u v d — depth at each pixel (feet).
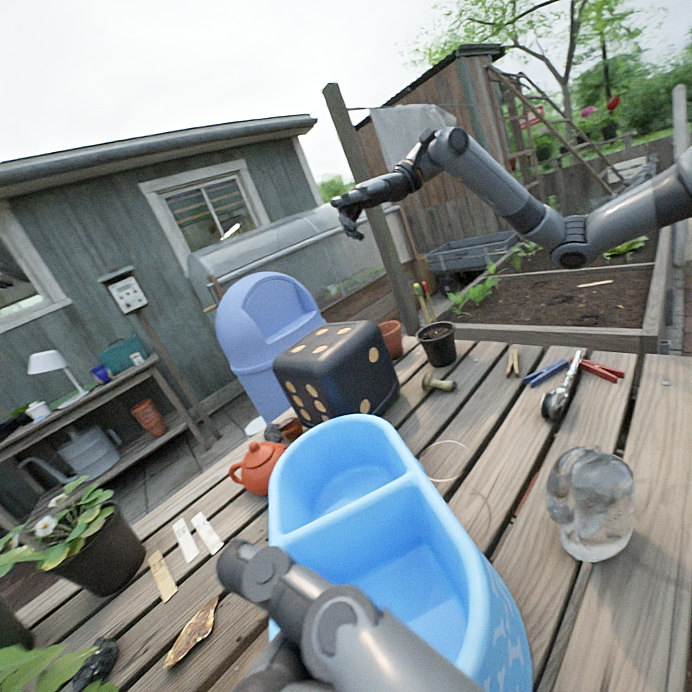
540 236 1.836
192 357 8.698
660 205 1.350
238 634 0.831
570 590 0.662
